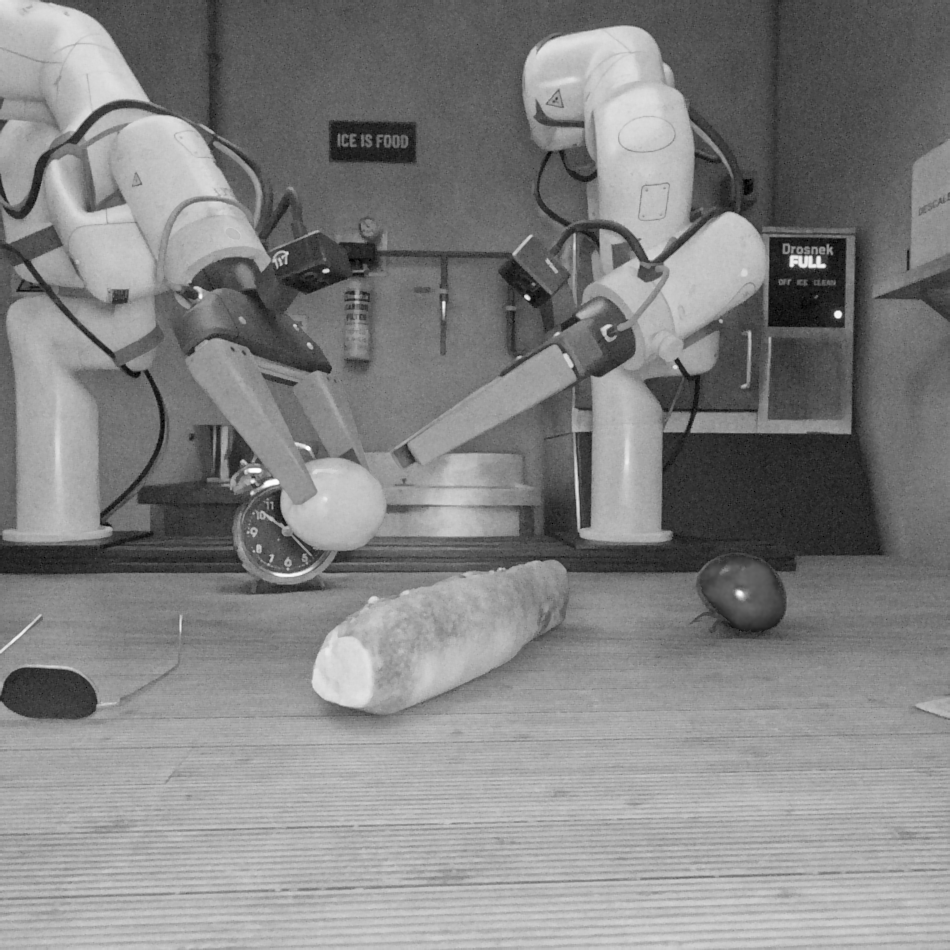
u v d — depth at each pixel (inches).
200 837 10.67
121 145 21.27
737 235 21.84
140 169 21.03
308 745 14.15
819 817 11.43
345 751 13.87
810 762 13.53
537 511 101.35
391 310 100.12
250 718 15.60
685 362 36.97
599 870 9.89
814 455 75.20
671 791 12.29
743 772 13.07
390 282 100.02
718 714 16.08
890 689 17.97
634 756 13.75
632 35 28.97
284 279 20.42
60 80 25.91
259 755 13.65
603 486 38.68
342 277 21.26
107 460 99.58
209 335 18.31
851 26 81.47
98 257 22.92
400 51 99.29
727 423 77.55
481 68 99.64
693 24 100.27
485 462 100.04
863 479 74.47
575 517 74.32
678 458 74.66
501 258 100.35
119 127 23.52
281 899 9.18
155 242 21.08
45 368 35.88
